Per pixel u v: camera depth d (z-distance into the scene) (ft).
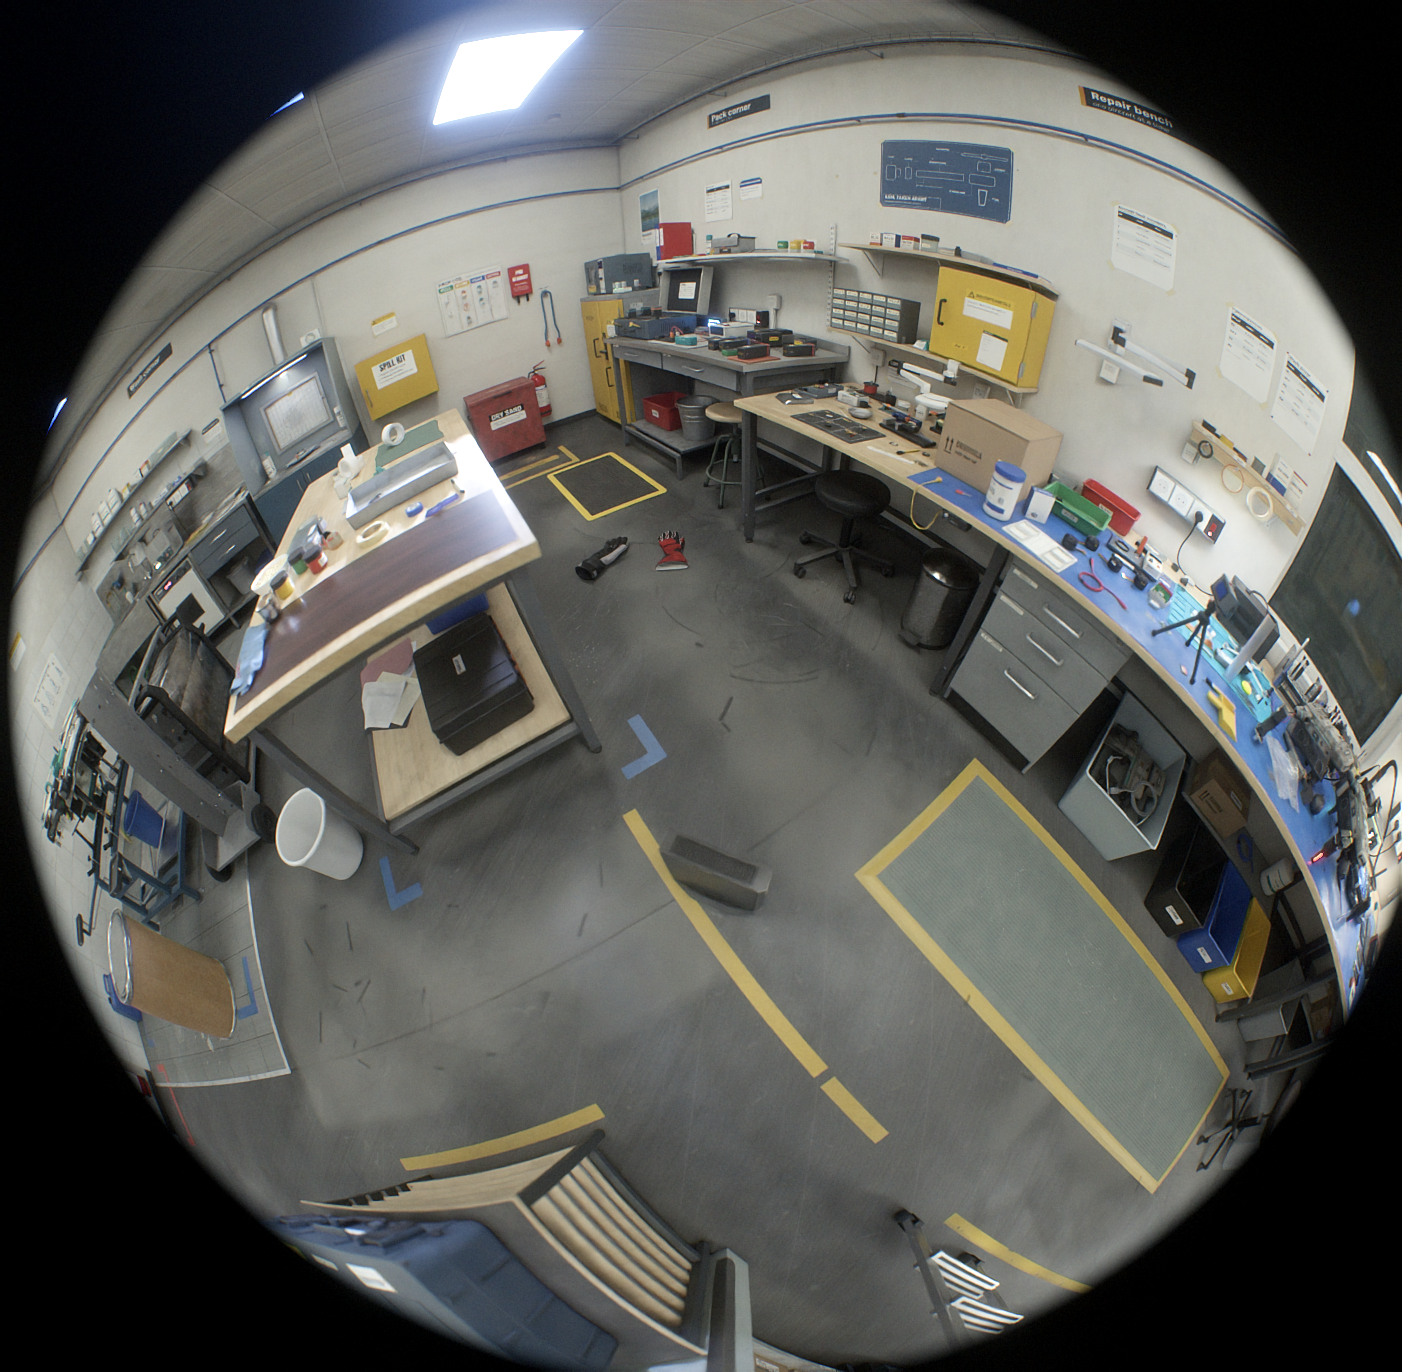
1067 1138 1.673
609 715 5.300
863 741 4.988
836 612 6.324
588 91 2.681
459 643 4.465
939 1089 2.530
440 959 3.376
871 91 1.930
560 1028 3.081
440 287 6.844
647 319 7.438
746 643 5.976
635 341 7.393
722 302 7.624
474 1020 3.017
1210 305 1.185
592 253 8.451
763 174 4.516
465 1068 2.659
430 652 4.416
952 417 3.693
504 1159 2.041
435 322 7.515
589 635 6.151
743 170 4.678
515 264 7.575
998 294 3.063
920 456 4.380
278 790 4.407
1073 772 4.503
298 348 5.306
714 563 7.087
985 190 2.447
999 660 4.134
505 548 2.775
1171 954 2.685
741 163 4.560
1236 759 1.830
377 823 3.489
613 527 7.899
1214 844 2.904
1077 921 3.337
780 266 5.913
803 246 4.737
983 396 4.636
